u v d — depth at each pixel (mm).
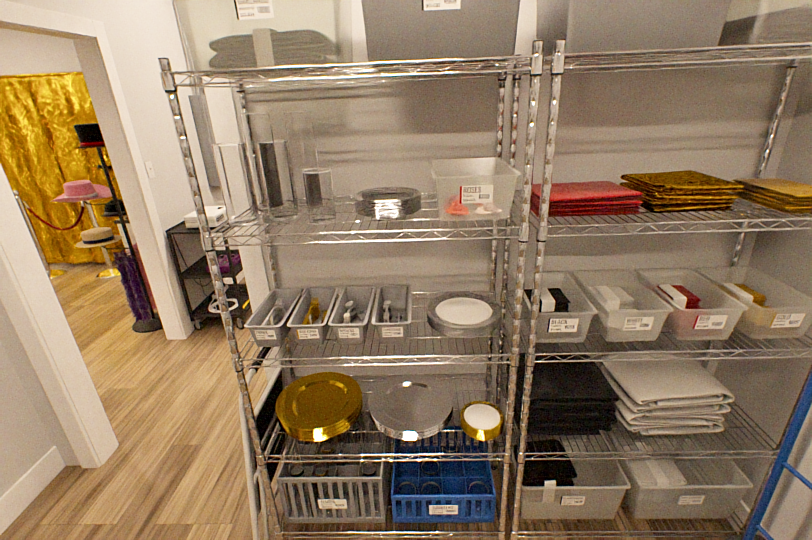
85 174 4403
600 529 1740
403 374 1758
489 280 1681
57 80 4030
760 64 1326
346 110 1437
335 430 1495
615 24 969
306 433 1473
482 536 1598
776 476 1292
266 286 1696
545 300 1424
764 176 1491
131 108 2742
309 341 1333
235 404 2542
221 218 3112
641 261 1632
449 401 1598
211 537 1774
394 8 964
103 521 1862
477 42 991
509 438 1393
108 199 4476
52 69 4348
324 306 1558
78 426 2025
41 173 4366
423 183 1531
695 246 1602
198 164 3550
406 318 1443
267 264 1676
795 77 1363
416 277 1683
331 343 1820
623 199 1170
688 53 1029
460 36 986
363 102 1425
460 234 1606
